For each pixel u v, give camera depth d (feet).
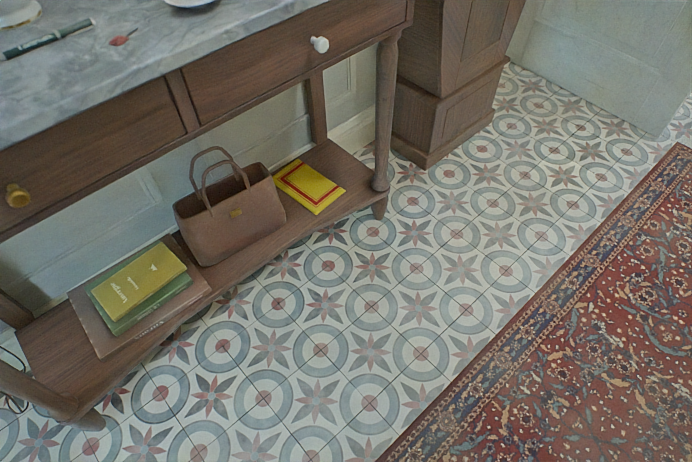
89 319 3.623
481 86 5.088
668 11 4.798
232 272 3.955
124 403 3.771
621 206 4.943
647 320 4.102
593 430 3.535
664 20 4.874
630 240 4.658
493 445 3.489
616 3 5.164
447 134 5.208
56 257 3.591
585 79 5.956
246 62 2.365
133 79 1.884
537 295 4.289
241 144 4.275
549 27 5.952
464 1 3.862
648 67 5.275
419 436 3.543
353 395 3.777
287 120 4.512
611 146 5.575
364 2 2.688
